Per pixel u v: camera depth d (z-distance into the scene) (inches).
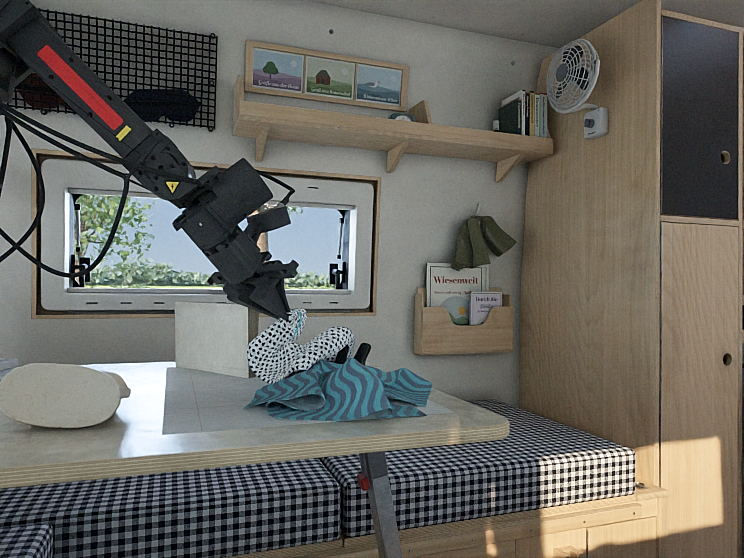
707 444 55.77
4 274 54.09
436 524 43.48
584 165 63.14
